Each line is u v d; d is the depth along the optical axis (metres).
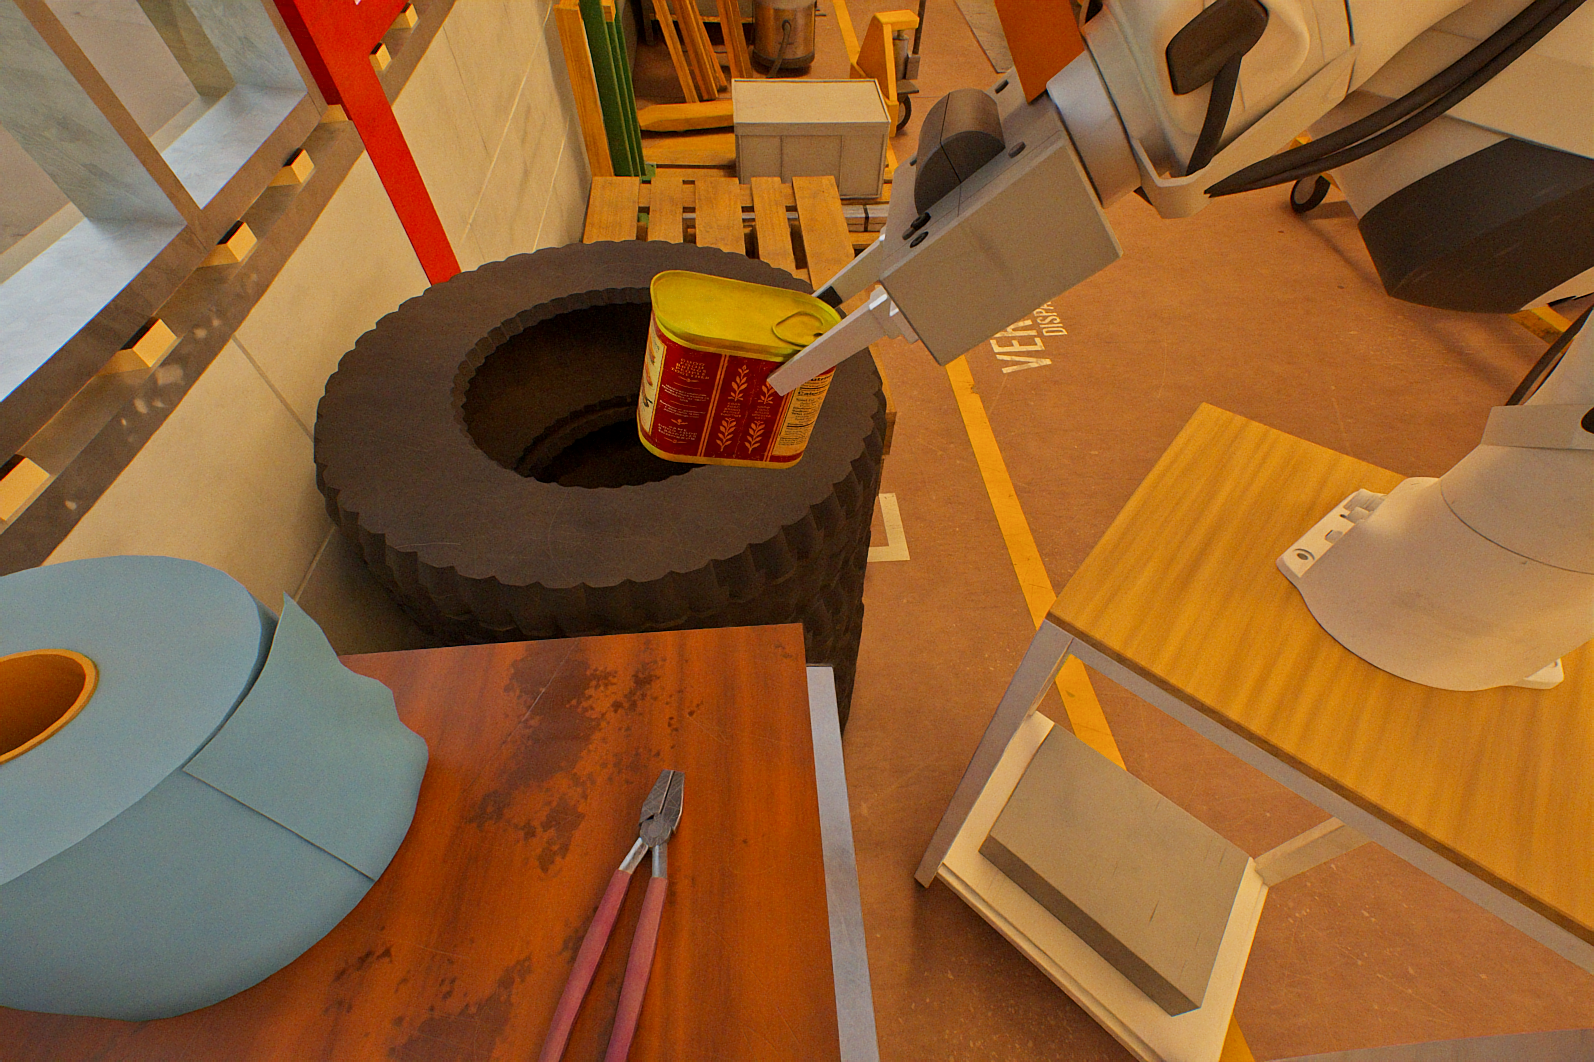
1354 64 0.248
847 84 2.958
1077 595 0.682
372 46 1.213
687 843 0.551
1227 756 1.578
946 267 0.269
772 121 2.692
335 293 1.010
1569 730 0.617
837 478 0.804
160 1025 0.490
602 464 1.390
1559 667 0.643
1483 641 0.600
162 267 0.764
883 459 1.747
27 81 0.710
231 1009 0.493
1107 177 0.281
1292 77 0.247
